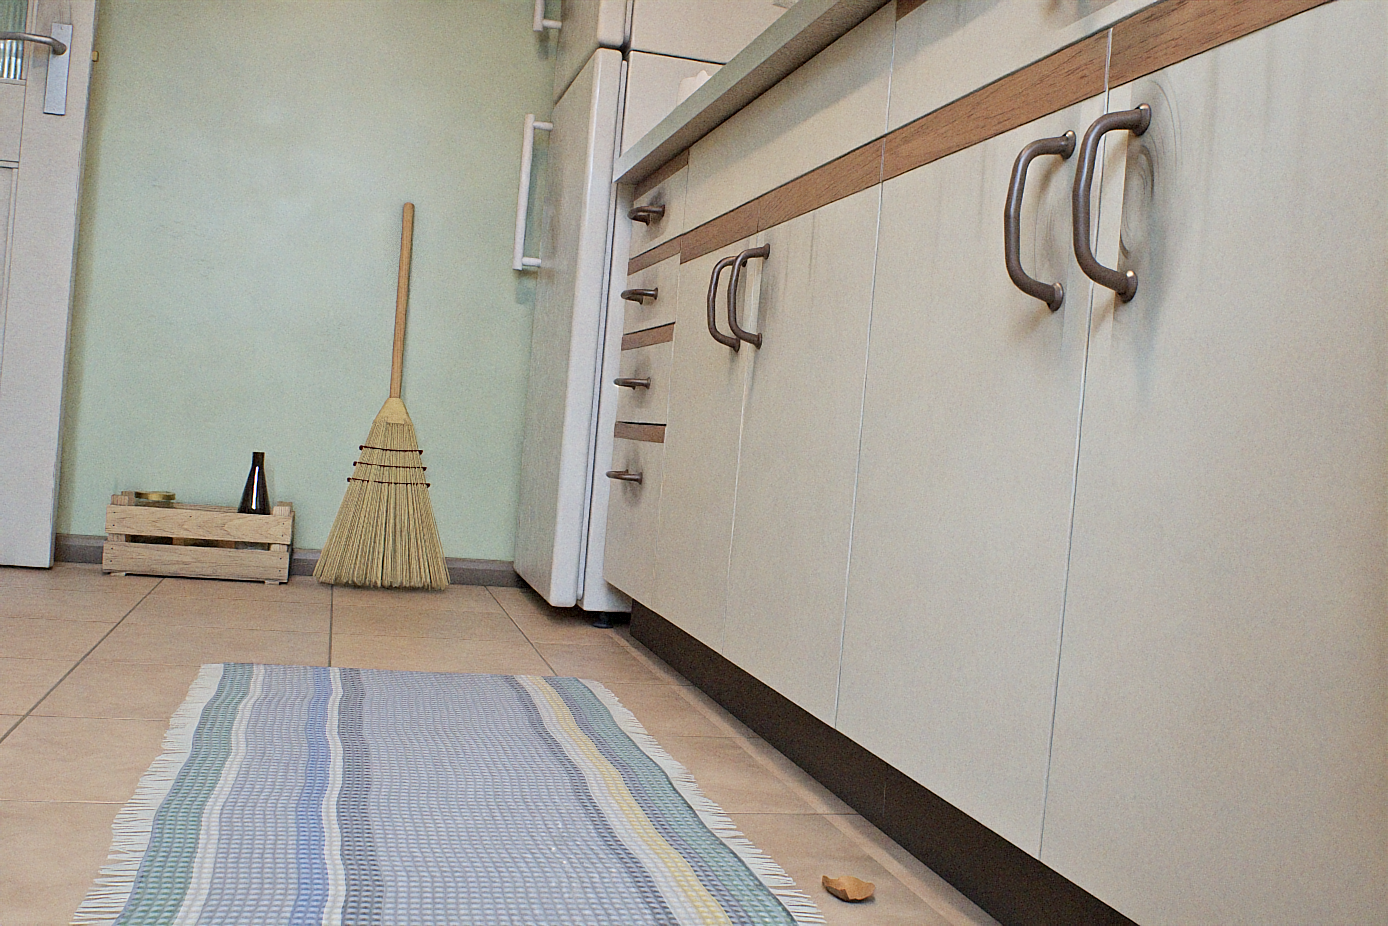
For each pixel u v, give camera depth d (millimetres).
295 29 2874
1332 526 675
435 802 1278
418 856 1116
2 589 2347
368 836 1157
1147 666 820
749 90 1718
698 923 1018
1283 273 726
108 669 1766
